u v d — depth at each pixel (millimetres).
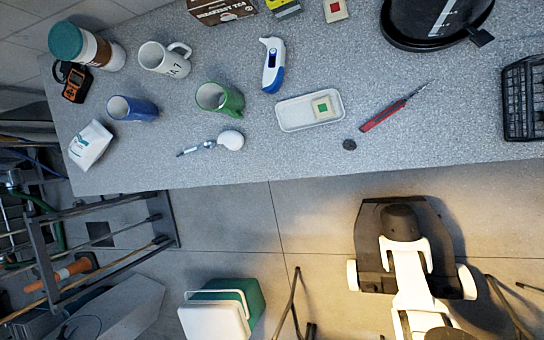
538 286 1217
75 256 2320
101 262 2246
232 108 562
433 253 1191
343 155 547
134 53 689
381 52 495
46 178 2330
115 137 757
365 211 1266
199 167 673
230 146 589
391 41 473
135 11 653
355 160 540
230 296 1543
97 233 2205
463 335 494
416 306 909
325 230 1526
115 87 729
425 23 389
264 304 1716
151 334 2167
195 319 1494
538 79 424
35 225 1144
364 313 1520
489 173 1216
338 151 549
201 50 622
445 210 1300
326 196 1494
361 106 521
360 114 523
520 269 1231
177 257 1945
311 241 1565
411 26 410
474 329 1336
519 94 431
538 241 1191
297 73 554
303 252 1594
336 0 497
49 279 1159
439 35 416
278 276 1678
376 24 491
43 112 1496
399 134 505
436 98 476
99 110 762
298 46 545
